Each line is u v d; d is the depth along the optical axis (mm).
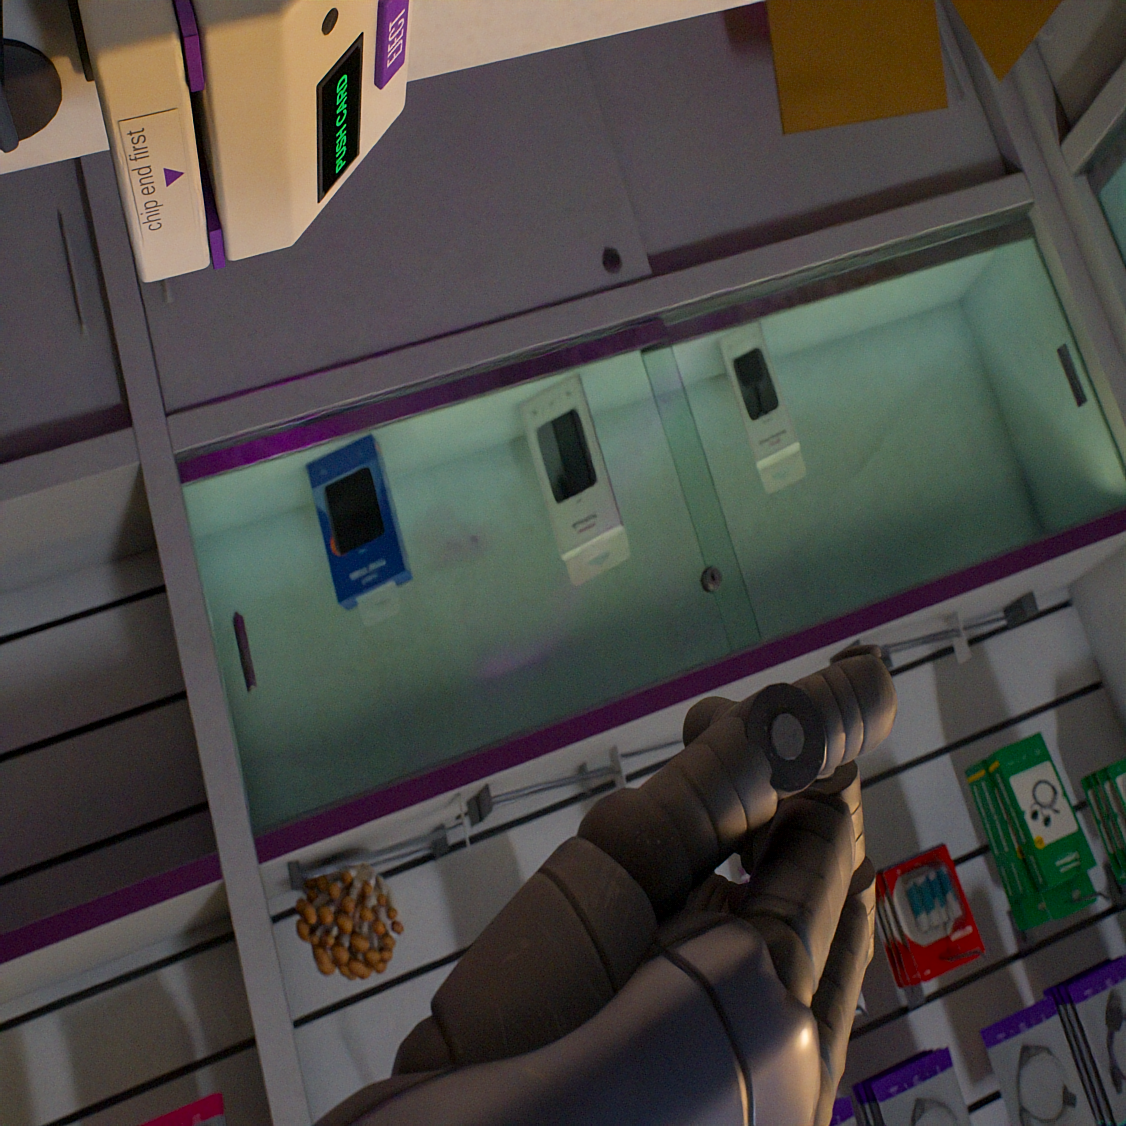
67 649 1549
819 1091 222
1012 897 1602
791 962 217
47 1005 1444
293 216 407
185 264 406
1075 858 1537
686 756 232
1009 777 1565
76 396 1436
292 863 1346
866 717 243
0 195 1487
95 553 1550
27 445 1411
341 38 368
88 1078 1424
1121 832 1619
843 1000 241
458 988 209
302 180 398
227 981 1477
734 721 236
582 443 1623
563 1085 197
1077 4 1653
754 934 217
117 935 1333
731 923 220
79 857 1487
